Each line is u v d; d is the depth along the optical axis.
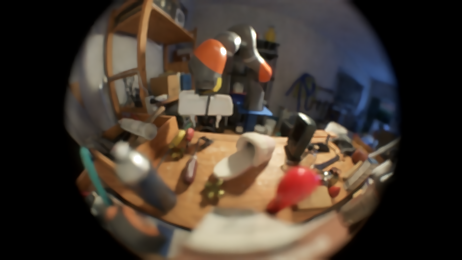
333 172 0.199
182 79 0.955
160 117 0.360
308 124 0.221
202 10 1.219
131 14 0.192
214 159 0.281
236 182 0.215
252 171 0.250
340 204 0.123
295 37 1.444
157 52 0.853
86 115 0.150
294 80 1.921
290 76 1.887
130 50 0.471
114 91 0.414
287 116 1.993
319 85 1.914
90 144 0.096
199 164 0.255
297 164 0.269
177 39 0.819
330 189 0.146
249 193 0.188
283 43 1.553
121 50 0.376
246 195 0.184
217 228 0.057
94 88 0.238
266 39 1.368
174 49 1.186
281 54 1.676
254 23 1.384
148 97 0.430
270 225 0.059
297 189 0.082
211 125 1.697
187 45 1.546
